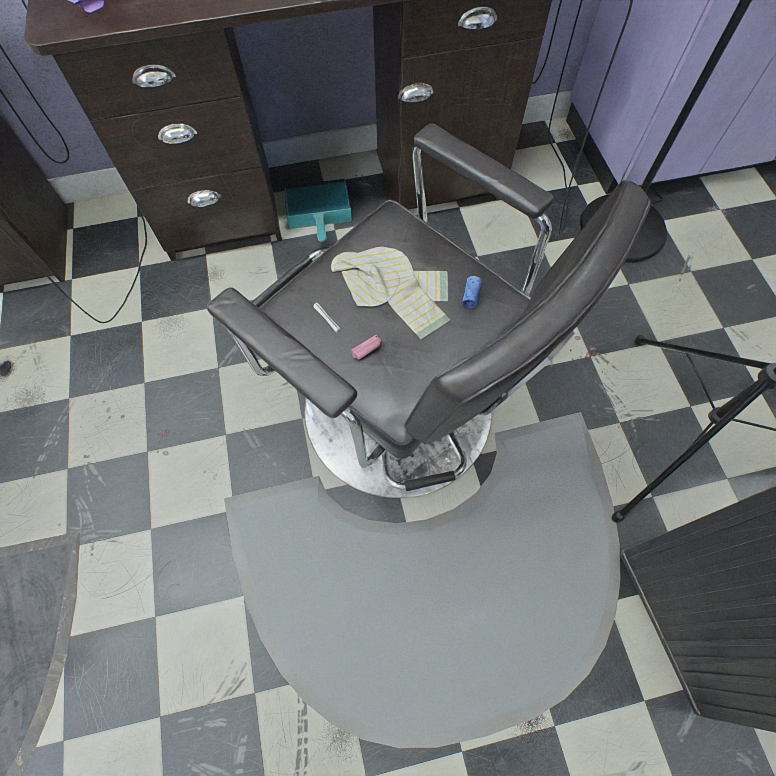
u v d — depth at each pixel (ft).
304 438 5.472
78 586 4.889
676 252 6.420
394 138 5.835
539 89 6.994
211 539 5.056
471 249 6.466
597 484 5.207
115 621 4.762
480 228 6.601
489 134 5.749
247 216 5.999
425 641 4.640
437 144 3.858
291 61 5.949
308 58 5.962
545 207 3.632
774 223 6.596
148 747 4.358
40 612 4.764
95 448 5.447
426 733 4.355
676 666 4.316
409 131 5.487
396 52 4.921
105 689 4.537
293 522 5.080
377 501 5.193
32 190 5.984
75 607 4.813
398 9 4.530
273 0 4.129
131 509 5.182
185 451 5.425
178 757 4.328
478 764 4.290
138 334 6.010
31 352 5.926
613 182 6.647
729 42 4.962
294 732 4.395
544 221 3.716
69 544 5.012
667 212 6.683
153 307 6.160
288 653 4.610
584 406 5.591
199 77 4.526
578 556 4.925
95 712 4.466
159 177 5.298
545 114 7.310
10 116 5.775
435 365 3.856
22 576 4.894
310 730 4.400
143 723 4.430
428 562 4.916
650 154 6.043
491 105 5.431
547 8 4.673
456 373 2.364
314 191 6.869
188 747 4.356
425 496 5.209
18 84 5.510
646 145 5.904
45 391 5.723
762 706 3.405
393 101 5.490
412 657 4.588
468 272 4.199
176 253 6.484
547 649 4.603
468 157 3.797
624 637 4.669
